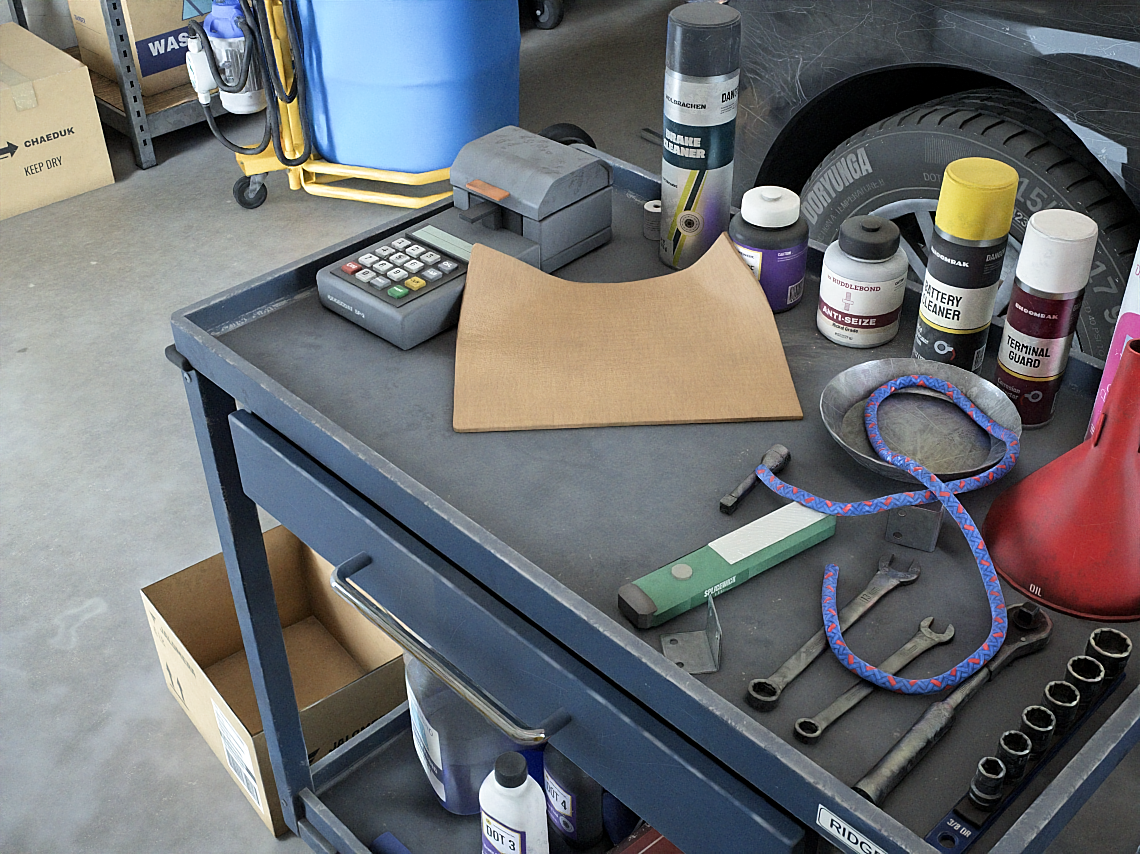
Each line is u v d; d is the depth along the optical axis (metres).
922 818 0.735
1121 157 1.544
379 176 2.952
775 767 0.740
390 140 2.932
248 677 1.898
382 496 0.962
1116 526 0.846
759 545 0.887
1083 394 1.060
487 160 1.219
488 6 2.846
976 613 0.864
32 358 2.593
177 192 3.179
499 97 2.994
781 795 0.747
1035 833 0.691
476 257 1.152
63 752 1.795
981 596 0.877
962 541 0.922
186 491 2.249
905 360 1.044
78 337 2.654
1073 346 1.745
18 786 1.750
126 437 2.377
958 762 0.766
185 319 1.119
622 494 0.969
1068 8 1.601
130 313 2.726
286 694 1.398
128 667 1.921
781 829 0.749
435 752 1.433
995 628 0.819
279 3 2.879
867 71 1.830
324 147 3.039
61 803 1.726
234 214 3.081
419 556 0.941
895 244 1.080
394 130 2.916
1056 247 0.934
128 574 2.082
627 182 1.355
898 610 0.867
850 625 0.851
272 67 2.705
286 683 1.391
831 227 2.011
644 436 1.026
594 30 4.044
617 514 0.950
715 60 1.109
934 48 1.744
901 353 1.116
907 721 0.791
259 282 1.169
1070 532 0.856
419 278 1.147
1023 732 0.747
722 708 0.762
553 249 1.214
